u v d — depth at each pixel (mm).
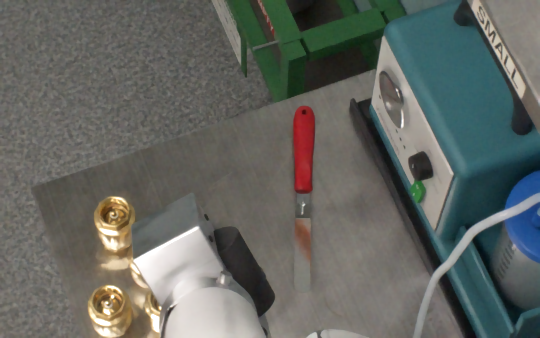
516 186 1374
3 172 2585
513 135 1371
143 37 2728
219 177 1591
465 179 1363
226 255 1043
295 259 1526
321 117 1630
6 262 2501
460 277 1498
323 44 1981
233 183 1588
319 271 1539
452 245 1516
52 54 2706
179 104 2660
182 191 1582
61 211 1567
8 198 2560
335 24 1997
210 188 1584
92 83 2678
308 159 1585
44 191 1578
